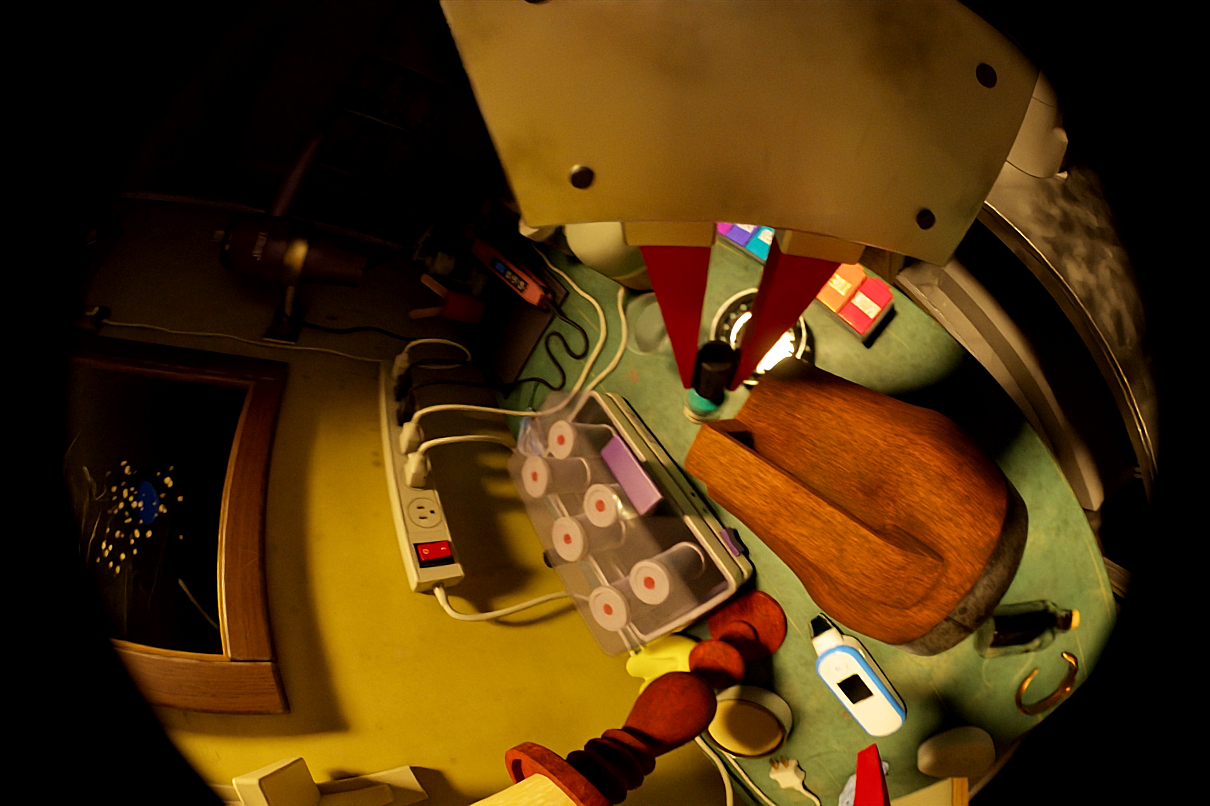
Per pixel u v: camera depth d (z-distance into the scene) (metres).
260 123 0.566
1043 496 0.083
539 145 0.057
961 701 0.081
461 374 0.570
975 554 0.066
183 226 0.213
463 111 1.274
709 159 0.057
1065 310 0.121
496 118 0.050
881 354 0.193
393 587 0.239
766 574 0.237
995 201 0.166
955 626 0.065
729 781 0.180
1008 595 0.088
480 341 0.612
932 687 0.108
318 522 0.228
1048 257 0.118
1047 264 0.123
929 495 0.085
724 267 0.291
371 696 0.147
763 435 0.145
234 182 0.579
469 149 1.457
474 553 0.328
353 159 1.120
